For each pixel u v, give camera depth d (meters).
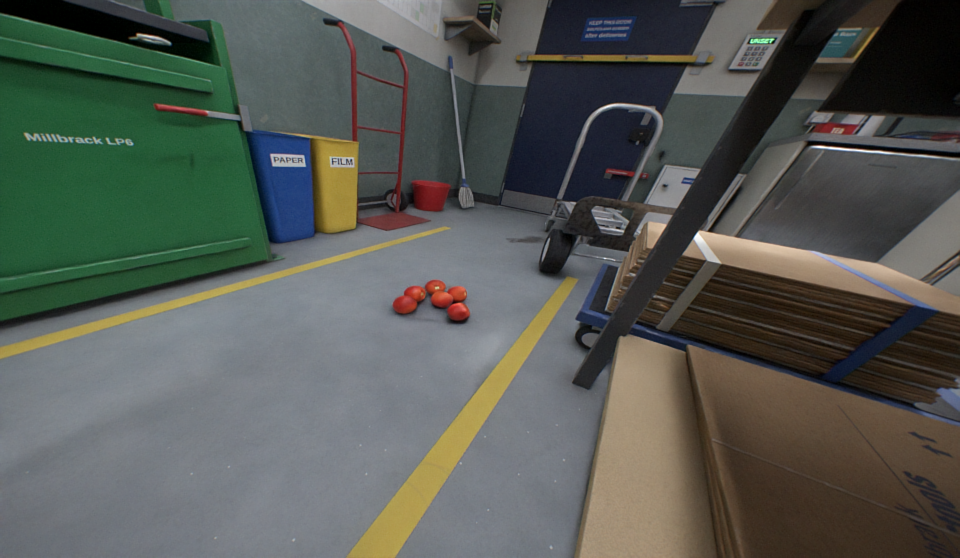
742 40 1.706
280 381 0.604
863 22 0.336
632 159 2.191
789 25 0.358
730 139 0.397
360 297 0.950
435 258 1.349
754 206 1.574
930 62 0.294
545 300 1.090
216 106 0.771
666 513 0.293
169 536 0.365
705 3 1.707
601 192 2.380
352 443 0.502
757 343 0.635
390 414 0.563
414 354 0.729
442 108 2.266
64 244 0.658
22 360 0.576
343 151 1.329
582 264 1.522
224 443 0.477
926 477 0.343
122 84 0.629
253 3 1.125
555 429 0.577
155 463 0.438
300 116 1.440
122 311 0.746
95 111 0.615
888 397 0.575
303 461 0.466
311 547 0.372
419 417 0.565
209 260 0.915
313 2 1.282
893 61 0.303
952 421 0.536
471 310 0.959
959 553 0.271
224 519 0.387
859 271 0.684
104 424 0.482
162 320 0.733
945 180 1.235
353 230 1.586
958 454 0.381
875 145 1.279
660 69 1.914
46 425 0.469
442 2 1.841
